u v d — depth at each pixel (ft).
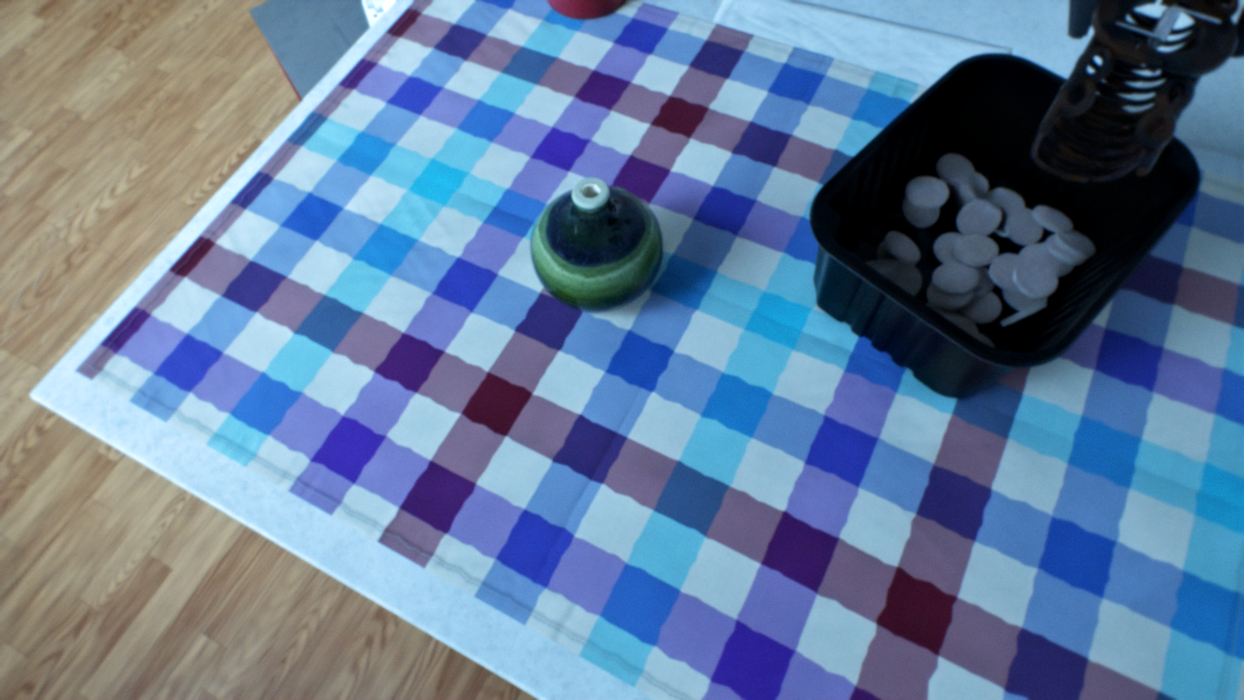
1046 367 1.367
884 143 1.326
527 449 1.350
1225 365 1.350
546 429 1.366
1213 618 1.161
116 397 1.450
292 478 1.351
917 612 1.189
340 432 1.387
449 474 1.337
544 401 1.391
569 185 1.621
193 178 4.968
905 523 1.253
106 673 3.566
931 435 1.321
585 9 1.826
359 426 1.390
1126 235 1.301
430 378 1.428
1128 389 1.339
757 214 1.559
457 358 1.444
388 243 1.579
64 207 4.916
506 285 1.514
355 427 1.390
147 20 5.729
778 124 1.667
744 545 1.251
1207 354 1.361
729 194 1.587
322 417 1.403
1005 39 1.753
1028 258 1.434
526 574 1.249
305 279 1.549
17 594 3.763
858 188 1.350
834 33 1.792
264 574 3.740
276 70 5.397
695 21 1.835
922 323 1.202
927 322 1.149
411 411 1.398
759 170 1.611
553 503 1.302
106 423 1.426
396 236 1.586
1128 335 1.387
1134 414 1.317
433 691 3.449
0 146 5.203
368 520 1.307
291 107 5.218
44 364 4.373
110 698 3.514
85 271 4.666
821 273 1.373
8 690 3.556
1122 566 1.203
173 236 4.754
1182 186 1.246
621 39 1.819
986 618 1.179
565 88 1.754
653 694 1.156
